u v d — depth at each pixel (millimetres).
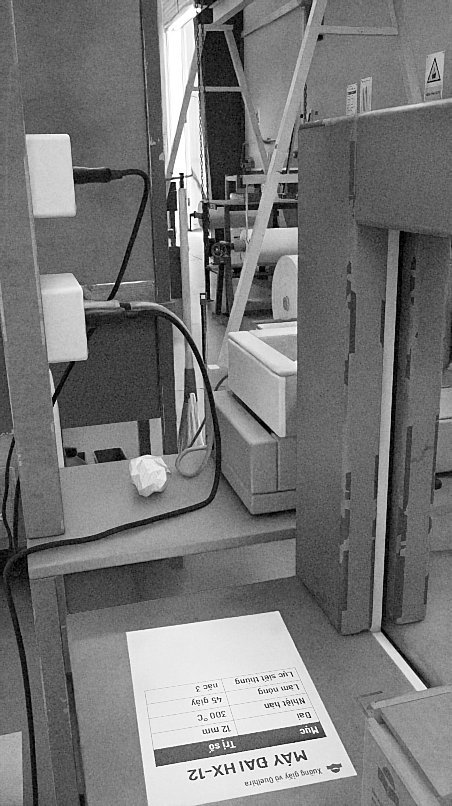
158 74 1837
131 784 522
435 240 586
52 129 1818
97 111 1834
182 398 3947
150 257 1974
